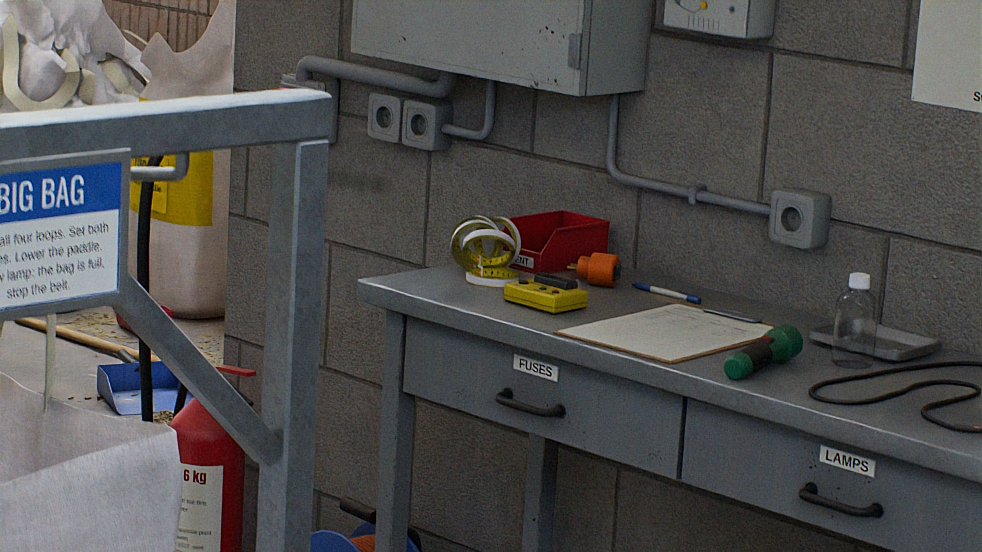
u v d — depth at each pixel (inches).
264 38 186.21
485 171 171.62
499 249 158.23
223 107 81.84
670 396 139.95
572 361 142.56
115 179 79.04
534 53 157.92
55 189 77.39
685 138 158.71
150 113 79.67
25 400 95.97
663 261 161.26
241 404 85.48
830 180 151.09
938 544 128.32
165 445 89.78
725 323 148.17
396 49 166.74
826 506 131.22
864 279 139.16
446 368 152.45
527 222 162.91
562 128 166.07
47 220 77.41
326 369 185.83
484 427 174.75
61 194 77.60
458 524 177.82
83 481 86.68
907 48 146.01
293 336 86.28
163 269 277.65
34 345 264.21
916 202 146.89
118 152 78.93
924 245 146.86
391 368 155.71
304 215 85.52
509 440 173.17
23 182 76.45
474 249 173.30
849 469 131.65
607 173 163.74
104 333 270.81
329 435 186.50
